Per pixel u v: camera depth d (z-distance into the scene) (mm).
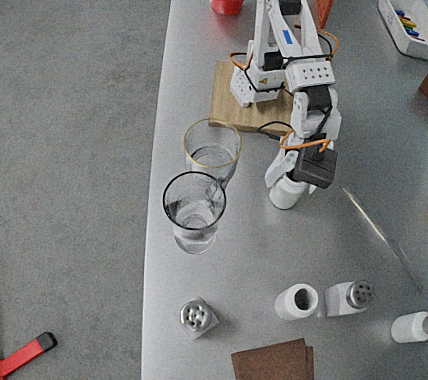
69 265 1384
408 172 615
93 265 1391
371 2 846
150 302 508
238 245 549
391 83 709
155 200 574
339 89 688
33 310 1293
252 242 551
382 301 515
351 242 555
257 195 584
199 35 734
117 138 1637
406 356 474
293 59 391
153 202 572
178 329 493
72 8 2063
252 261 539
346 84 695
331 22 783
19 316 1276
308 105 408
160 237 549
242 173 599
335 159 388
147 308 504
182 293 515
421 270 536
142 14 2021
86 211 1485
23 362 1161
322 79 399
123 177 1556
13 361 1157
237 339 490
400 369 465
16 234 1424
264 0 418
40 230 1438
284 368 464
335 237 558
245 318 503
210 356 478
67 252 1407
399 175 611
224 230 558
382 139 642
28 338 1241
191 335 431
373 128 652
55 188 1522
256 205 577
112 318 1307
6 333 1238
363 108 671
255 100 593
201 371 468
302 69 395
